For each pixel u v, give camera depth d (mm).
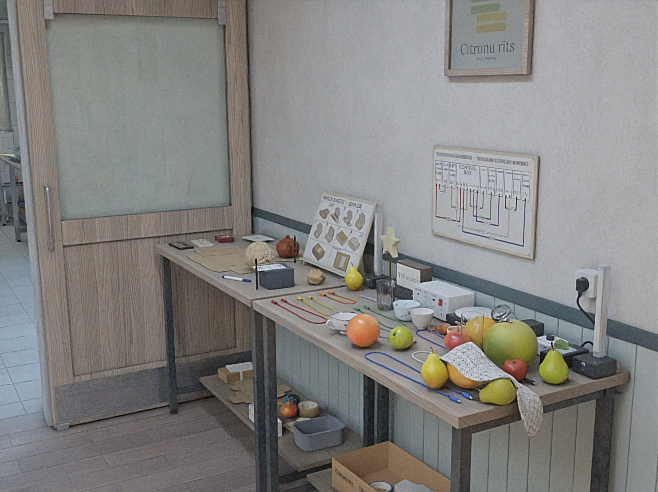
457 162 2666
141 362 4049
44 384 3874
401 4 2871
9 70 10131
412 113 2885
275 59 3832
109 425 3930
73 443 3734
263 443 3048
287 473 3142
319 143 3533
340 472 2924
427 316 2470
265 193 4107
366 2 3073
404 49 2885
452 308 2553
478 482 2772
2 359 4911
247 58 4105
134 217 3883
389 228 2913
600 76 2113
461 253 2722
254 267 3051
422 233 2912
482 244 2599
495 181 2509
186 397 4196
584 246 2228
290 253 3519
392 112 2998
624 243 2104
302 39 3567
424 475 2919
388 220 3104
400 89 2935
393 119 2997
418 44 2807
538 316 2417
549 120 2293
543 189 2344
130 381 4024
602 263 2177
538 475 2495
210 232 4110
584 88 2166
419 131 2859
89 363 3915
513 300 2502
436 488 2863
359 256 3087
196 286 4125
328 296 2889
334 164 3434
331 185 3478
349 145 3305
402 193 2998
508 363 2044
